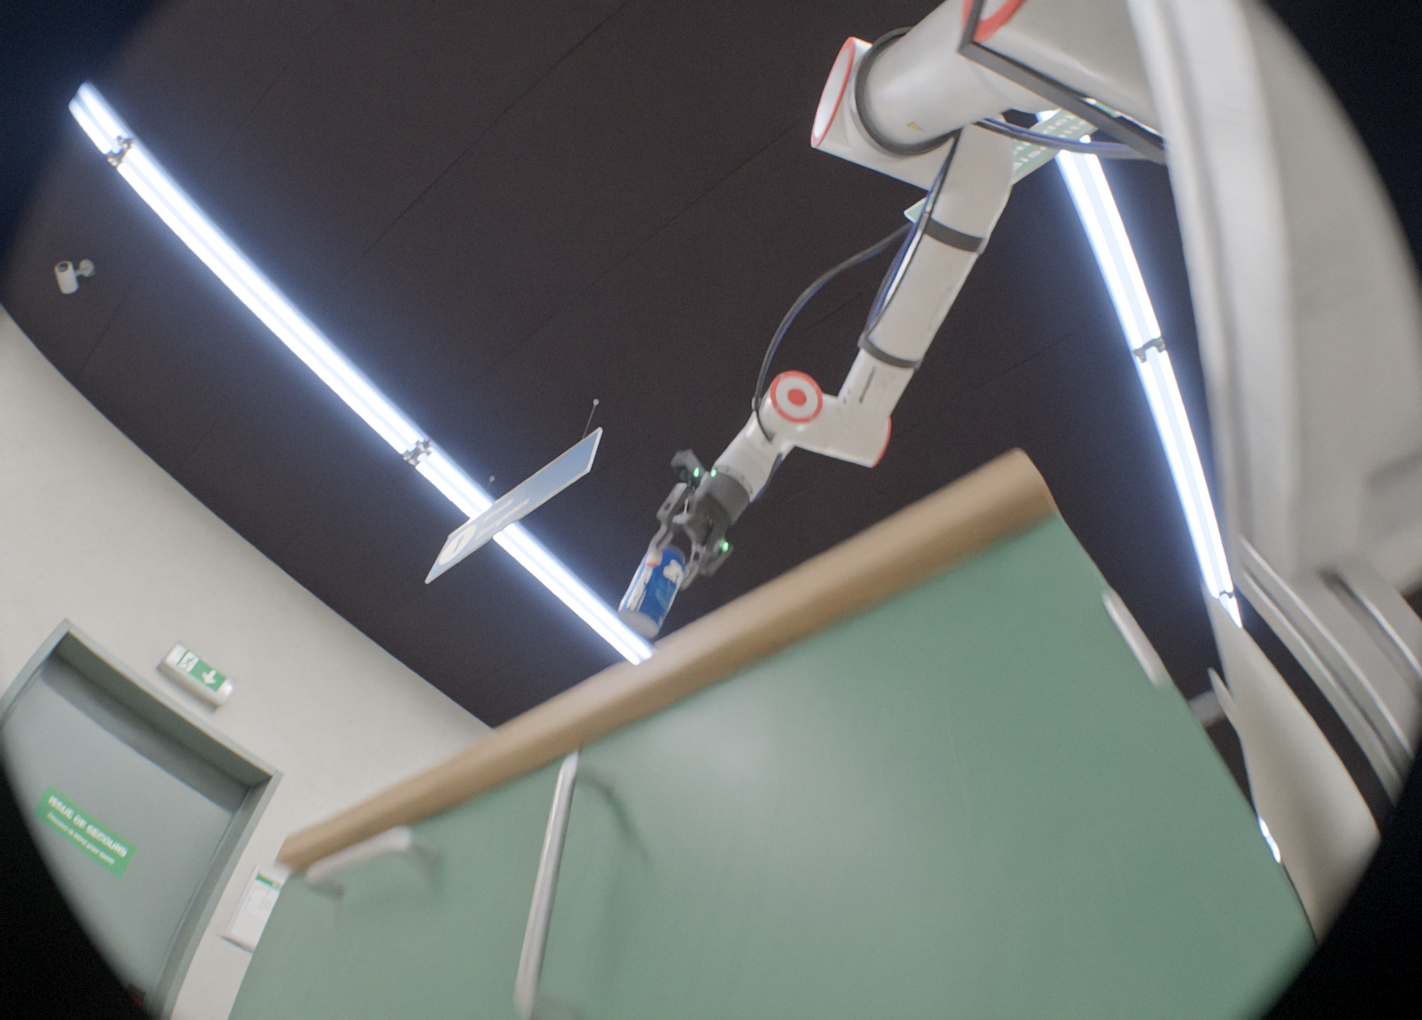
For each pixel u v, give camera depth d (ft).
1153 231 7.113
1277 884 0.600
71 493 7.792
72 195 6.846
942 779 0.962
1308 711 12.091
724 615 1.480
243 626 9.214
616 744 1.511
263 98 6.439
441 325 7.944
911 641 1.184
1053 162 6.765
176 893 7.162
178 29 5.920
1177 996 0.593
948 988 0.752
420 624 10.830
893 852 0.929
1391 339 0.750
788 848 1.043
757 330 7.930
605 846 1.300
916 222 2.349
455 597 10.469
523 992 0.988
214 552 9.348
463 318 7.894
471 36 6.193
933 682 1.094
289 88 6.399
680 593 10.344
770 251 7.408
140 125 6.479
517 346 8.101
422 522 9.637
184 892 7.254
